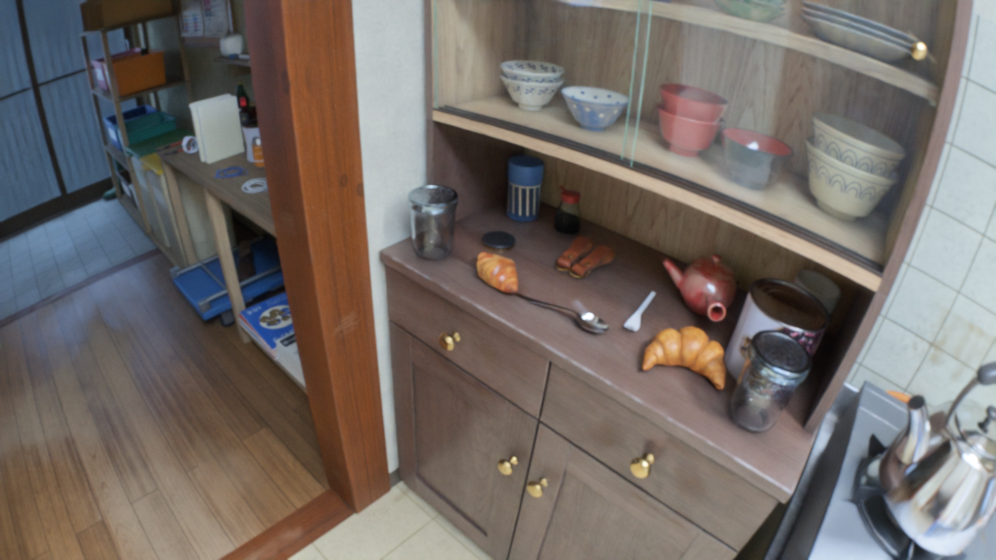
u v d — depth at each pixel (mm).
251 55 787
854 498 498
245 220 2701
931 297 589
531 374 833
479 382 953
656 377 708
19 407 1701
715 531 650
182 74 2624
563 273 933
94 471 1486
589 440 789
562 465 866
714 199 597
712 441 605
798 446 580
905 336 648
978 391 544
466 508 1227
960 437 366
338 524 1379
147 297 2307
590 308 845
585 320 811
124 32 2968
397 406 1250
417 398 1174
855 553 437
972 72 406
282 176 875
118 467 1508
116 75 2304
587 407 764
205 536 1329
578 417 788
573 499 894
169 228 2352
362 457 1295
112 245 2774
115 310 2227
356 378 1145
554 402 818
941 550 362
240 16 1880
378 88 859
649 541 780
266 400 1771
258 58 774
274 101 791
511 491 1025
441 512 1329
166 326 2121
